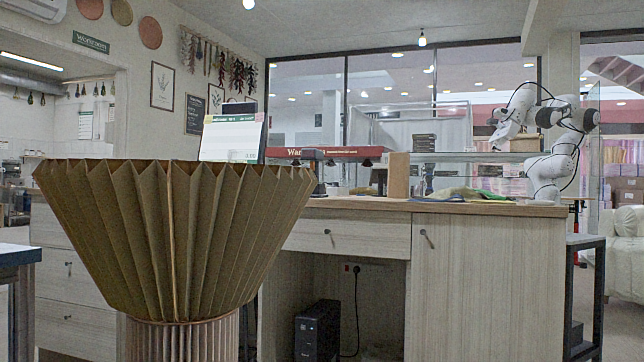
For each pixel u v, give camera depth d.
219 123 2.165
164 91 5.149
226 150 2.112
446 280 1.409
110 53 4.376
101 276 0.811
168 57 5.212
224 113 2.209
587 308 3.374
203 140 2.175
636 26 5.550
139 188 0.682
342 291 2.134
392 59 7.478
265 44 6.808
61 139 9.329
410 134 5.272
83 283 1.979
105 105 8.883
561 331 1.285
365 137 5.178
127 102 4.597
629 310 3.314
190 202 0.705
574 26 5.660
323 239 1.563
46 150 9.266
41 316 2.079
